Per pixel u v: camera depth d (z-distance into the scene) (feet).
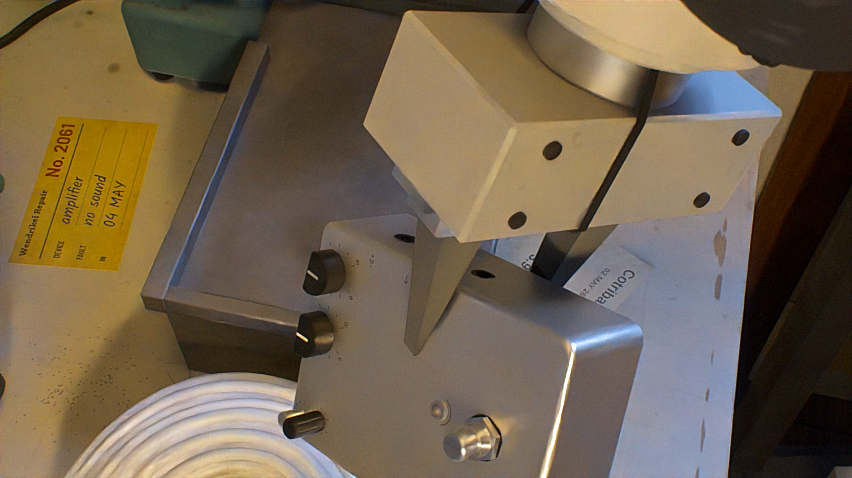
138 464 1.752
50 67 2.408
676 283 2.126
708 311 2.095
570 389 1.258
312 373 1.546
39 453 1.955
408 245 1.451
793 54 0.682
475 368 1.340
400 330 1.421
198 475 1.750
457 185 1.127
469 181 1.112
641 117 1.146
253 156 1.995
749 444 3.721
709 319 2.086
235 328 1.851
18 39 2.449
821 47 0.658
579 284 2.118
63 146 2.297
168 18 2.204
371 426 1.474
